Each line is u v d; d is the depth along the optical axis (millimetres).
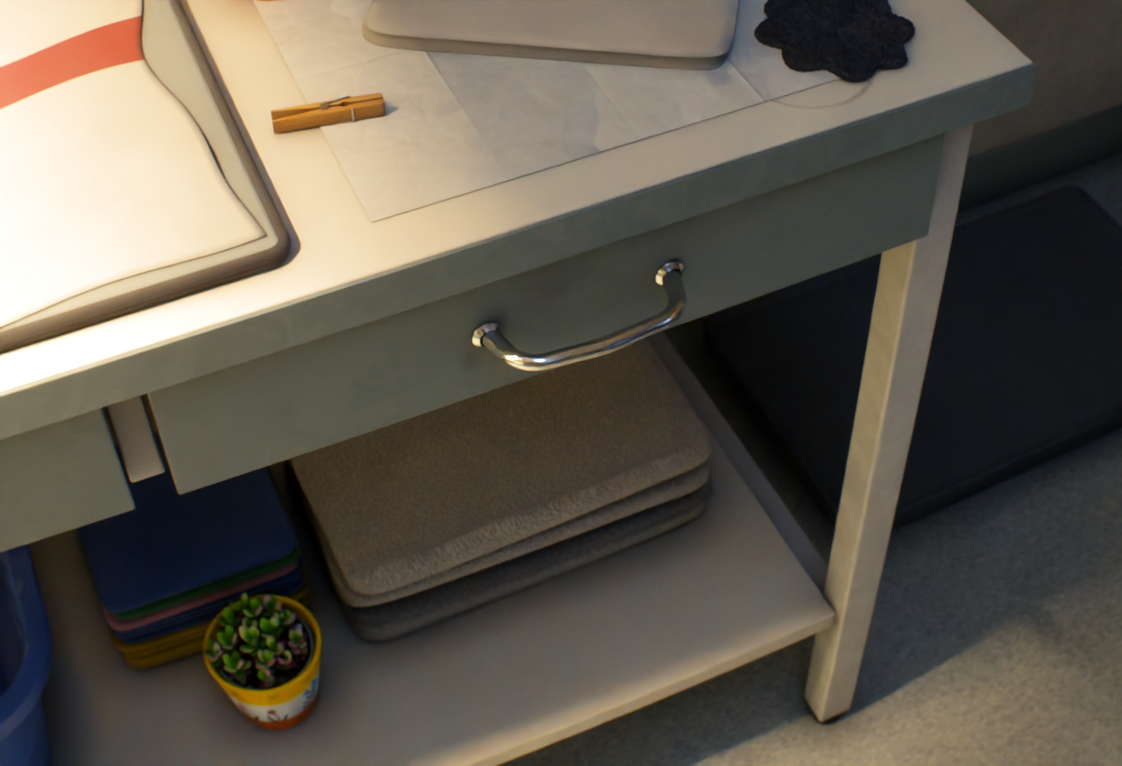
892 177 1094
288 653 1382
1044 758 1623
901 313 1236
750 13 1110
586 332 1053
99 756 1400
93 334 884
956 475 1879
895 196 1109
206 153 979
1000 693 1688
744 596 1540
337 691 1460
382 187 976
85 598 1535
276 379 956
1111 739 1636
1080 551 1831
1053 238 2188
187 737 1419
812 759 1635
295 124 1013
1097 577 1801
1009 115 2205
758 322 2077
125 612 1412
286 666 1378
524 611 1530
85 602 1532
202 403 942
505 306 1004
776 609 1527
